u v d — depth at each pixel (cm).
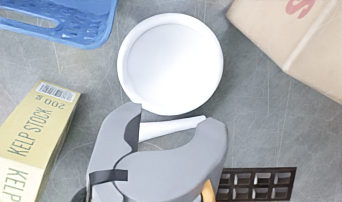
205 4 39.2
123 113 25.3
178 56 40.4
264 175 49.5
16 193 29.2
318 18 20.6
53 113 36.5
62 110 37.8
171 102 39.7
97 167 19.3
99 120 45.1
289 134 47.4
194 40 38.0
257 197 51.0
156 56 40.2
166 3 39.0
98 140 21.5
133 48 36.9
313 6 21.9
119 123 23.6
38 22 39.3
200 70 39.5
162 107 38.9
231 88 44.0
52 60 41.3
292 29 23.3
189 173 19.7
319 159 49.4
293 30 23.1
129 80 37.6
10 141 29.9
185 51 39.9
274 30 25.8
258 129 46.8
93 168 19.2
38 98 38.1
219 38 41.0
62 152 47.0
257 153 48.5
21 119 33.3
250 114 45.7
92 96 43.6
